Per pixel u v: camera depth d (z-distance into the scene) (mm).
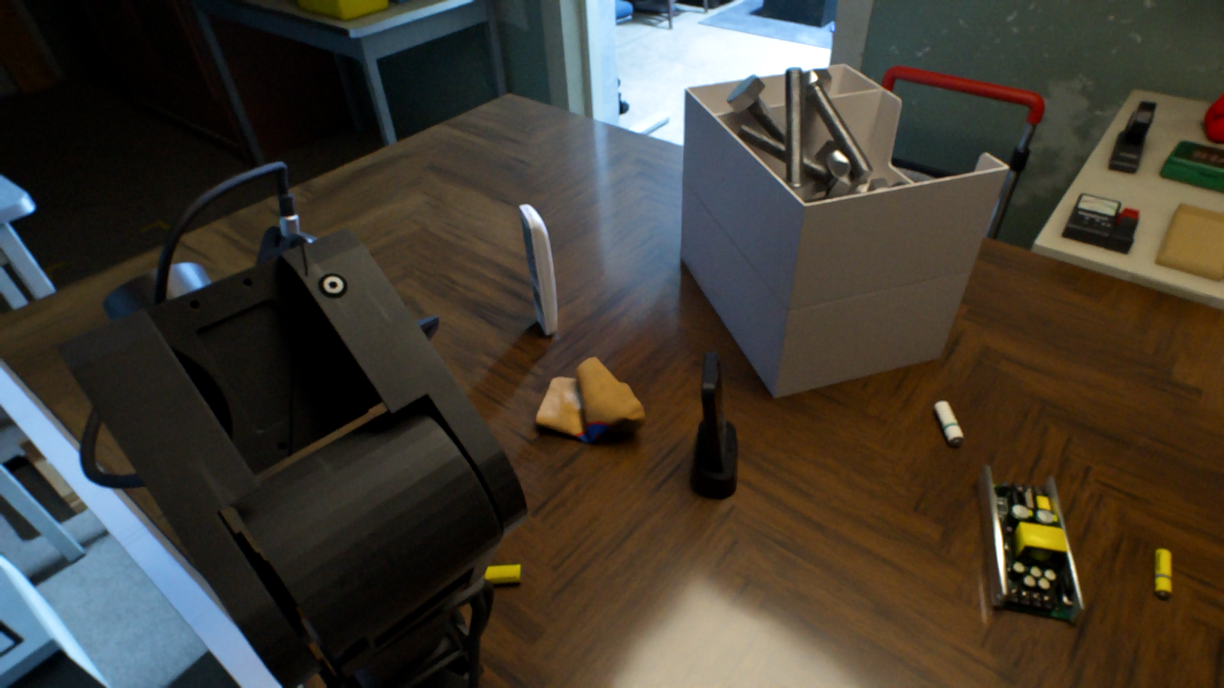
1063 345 801
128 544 637
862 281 673
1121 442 691
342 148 3059
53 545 1475
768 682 526
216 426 193
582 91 2405
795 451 693
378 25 1933
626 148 1212
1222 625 550
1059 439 696
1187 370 765
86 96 3615
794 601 574
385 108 2106
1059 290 878
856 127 802
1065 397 739
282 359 224
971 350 798
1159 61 1357
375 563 198
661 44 3975
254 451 218
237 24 2694
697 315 859
